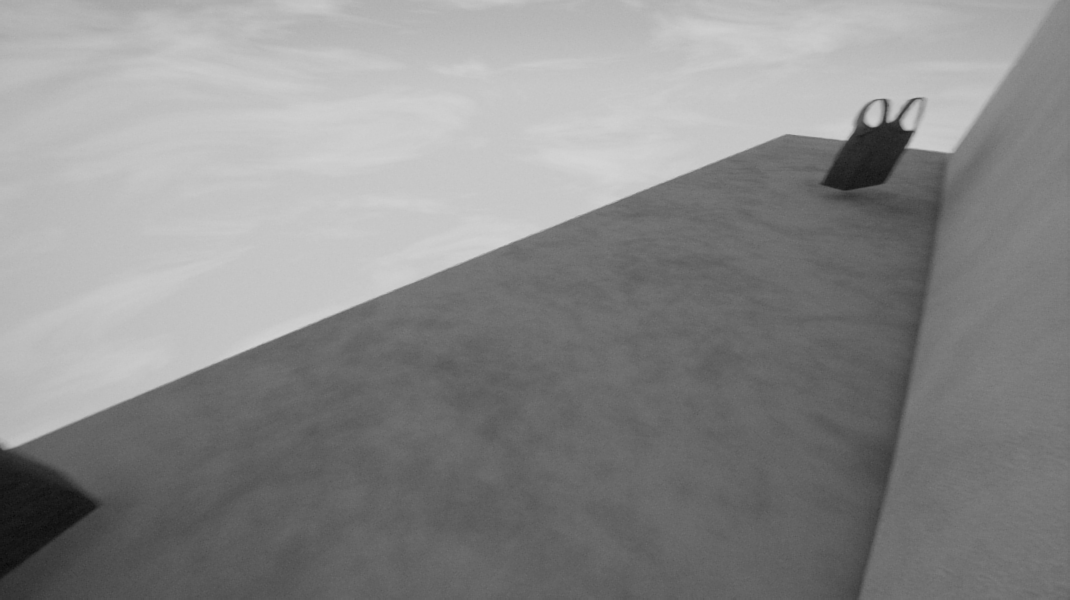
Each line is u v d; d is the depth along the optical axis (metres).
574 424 0.835
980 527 0.401
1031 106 1.343
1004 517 0.380
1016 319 0.608
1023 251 0.734
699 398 0.894
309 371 0.987
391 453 0.775
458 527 0.647
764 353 1.026
